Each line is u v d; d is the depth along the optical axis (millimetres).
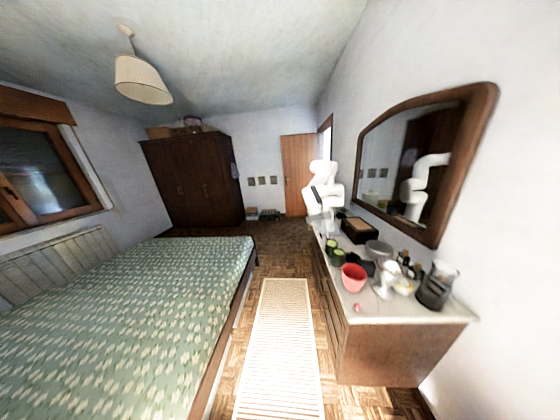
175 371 518
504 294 380
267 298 1326
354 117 1209
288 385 771
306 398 719
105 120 2008
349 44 1182
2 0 700
